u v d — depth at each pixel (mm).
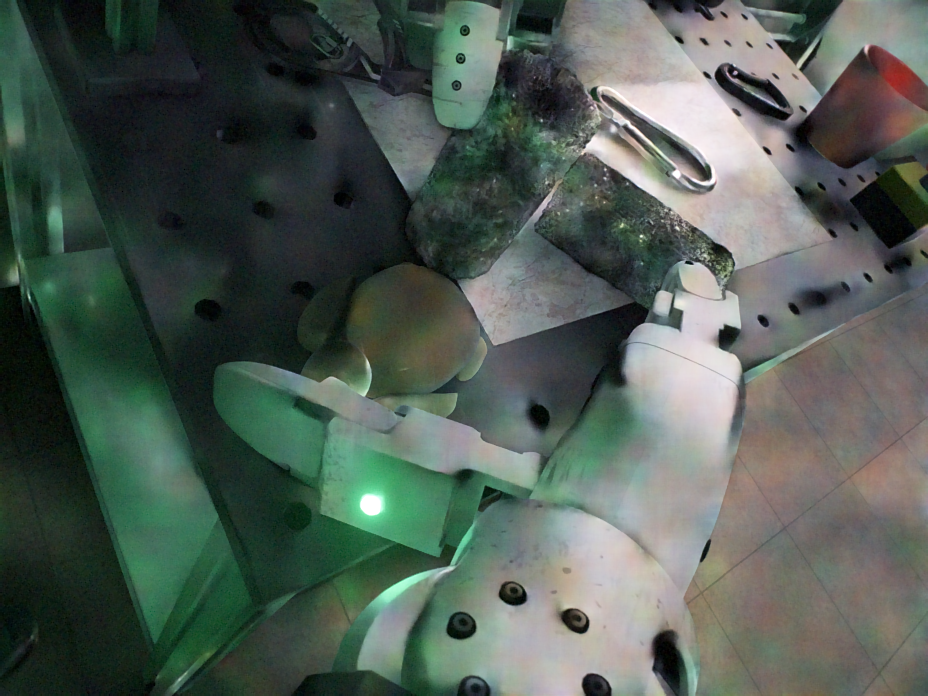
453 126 246
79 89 352
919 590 1580
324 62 452
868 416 1862
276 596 268
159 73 366
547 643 101
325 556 285
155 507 734
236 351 315
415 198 419
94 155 336
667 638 118
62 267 826
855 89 689
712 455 149
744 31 842
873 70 670
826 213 675
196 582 420
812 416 1747
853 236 675
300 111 417
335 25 463
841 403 1836
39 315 800
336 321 334
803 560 1462
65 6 361
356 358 302
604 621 108
